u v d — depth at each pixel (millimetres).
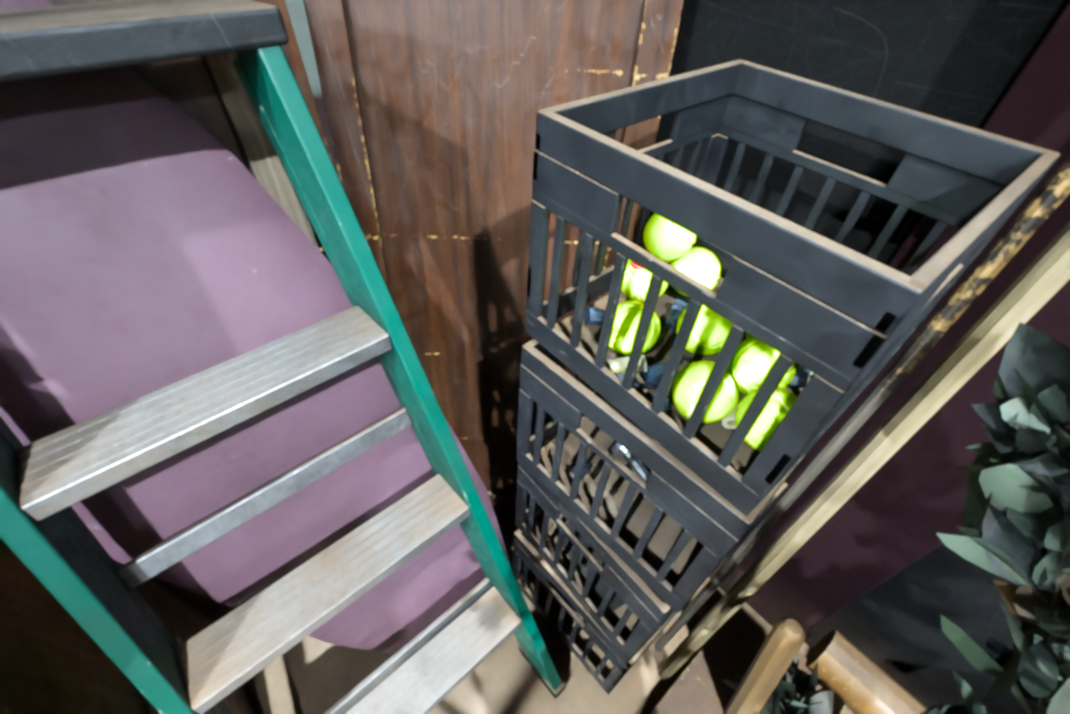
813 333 323
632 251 415
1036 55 450
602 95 464
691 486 501
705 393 423
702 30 708
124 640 488
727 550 507
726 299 363
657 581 651
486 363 1044
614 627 894
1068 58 437
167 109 523
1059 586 286
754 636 1121
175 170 535
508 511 1353
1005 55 498
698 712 1014
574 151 414
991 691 310
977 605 790
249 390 514
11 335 493
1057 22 433
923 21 532
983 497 311
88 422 482
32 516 421
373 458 790
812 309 316
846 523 850
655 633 887
